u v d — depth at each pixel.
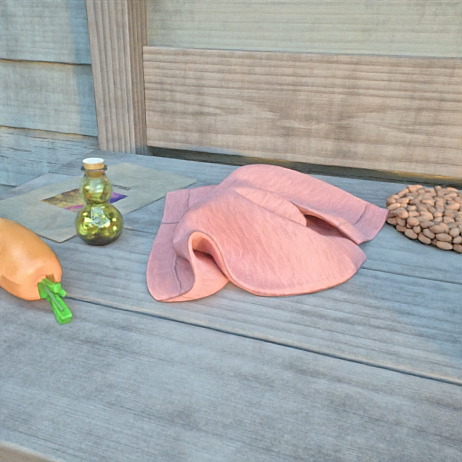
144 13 0.623
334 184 0.550
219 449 0.210
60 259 0.369
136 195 0.500
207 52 0.603
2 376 0.250
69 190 0.509
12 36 0.760
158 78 0.638
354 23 0.601
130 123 0.641
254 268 0.341
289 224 0.337
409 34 0.586
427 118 0.553
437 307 0.318
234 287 0.335
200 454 0.208
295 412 0.231
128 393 0.240
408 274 0.361
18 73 0.791
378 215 0.438
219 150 0.652
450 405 0.238
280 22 0.628
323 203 0.464
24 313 0.302
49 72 0.772
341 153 0.601
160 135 0.672
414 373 0.262
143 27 0.626
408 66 0.538
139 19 0.612
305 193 0.473
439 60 0.526
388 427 0.224
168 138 0.670
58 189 0.510
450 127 0.550
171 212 0.444
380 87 0.556
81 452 0.208
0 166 0.879
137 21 0.608
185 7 0.661
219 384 0.247
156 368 0.257
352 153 0.597
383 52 0.601
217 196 0.369
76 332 0.285
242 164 0.729
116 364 0.260
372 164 0.594
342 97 0.573
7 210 0.453
